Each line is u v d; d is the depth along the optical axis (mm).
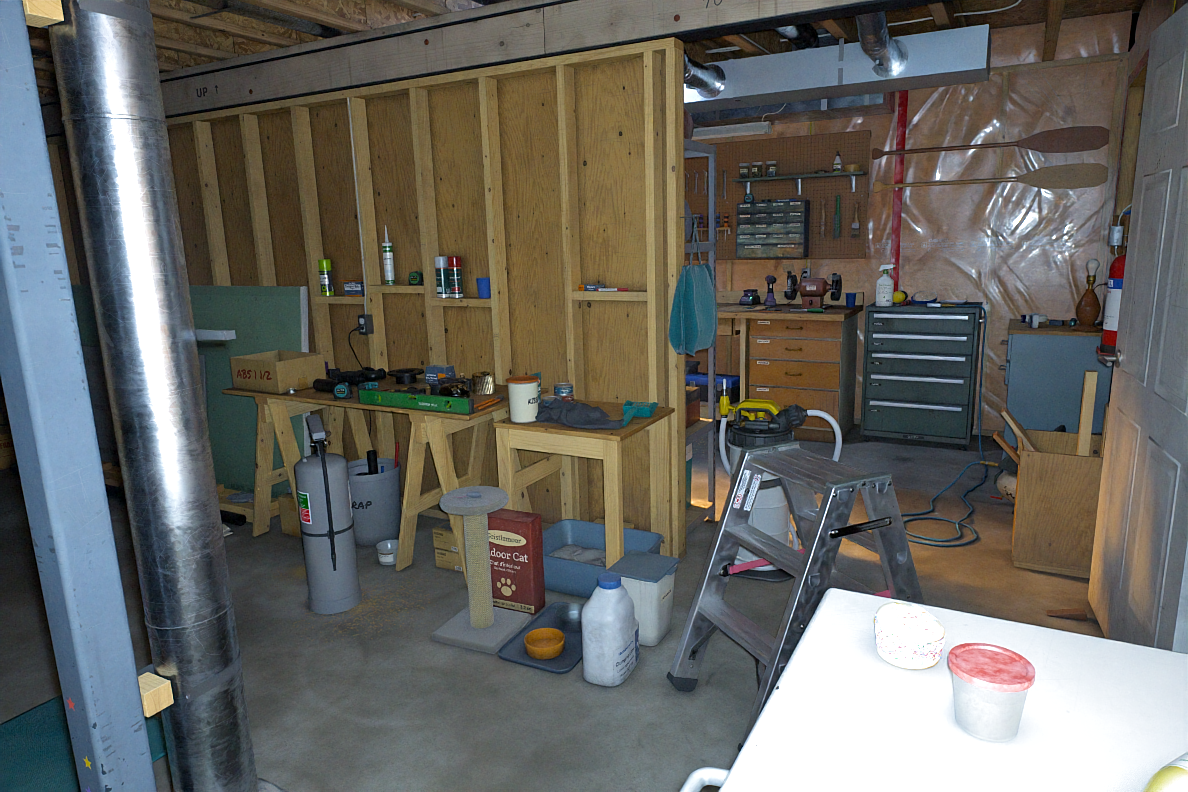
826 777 813
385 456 4145
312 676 2587
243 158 4334
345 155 3967
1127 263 2648
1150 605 2187
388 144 3818
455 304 3701
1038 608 2903
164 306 1112
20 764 2178
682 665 2409
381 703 2424
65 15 1006
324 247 4168
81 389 1053
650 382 3280
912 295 5363
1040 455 3113
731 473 3262
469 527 2733
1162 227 2274
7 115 953
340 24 3511
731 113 5159
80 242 5265
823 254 5546
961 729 885
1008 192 4958
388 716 2357
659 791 2006
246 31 3630
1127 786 788
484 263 3681
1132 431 2471
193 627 1197
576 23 3104
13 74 955
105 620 1104
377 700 2441
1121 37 4543
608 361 3461
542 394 3670
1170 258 2197
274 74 3954
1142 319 2424
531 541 2897
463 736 2252
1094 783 793
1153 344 2308
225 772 1262
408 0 3209
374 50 3618
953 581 3144
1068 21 4650
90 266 1086
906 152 5168
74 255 5312
